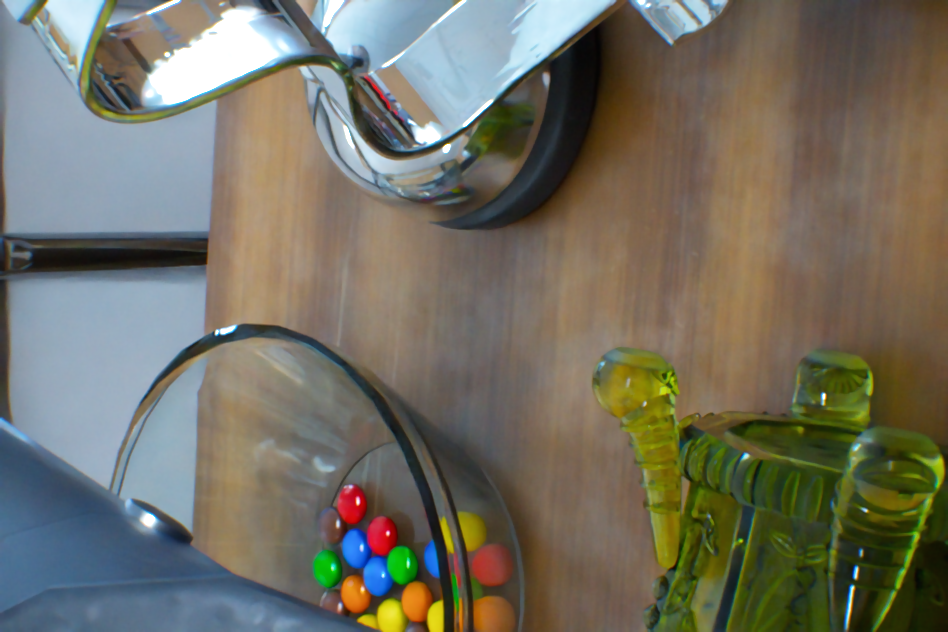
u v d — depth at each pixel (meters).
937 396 0.527
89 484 0.066
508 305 0.625
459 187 0.596
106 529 0.063
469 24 0.504
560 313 0.611
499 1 0.503
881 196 0.537
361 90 0.502
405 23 0.584
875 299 0.539
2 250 1.197
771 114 0.559
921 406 0.530
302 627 0.052
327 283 0.679
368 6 0.589
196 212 1.298
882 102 0.536
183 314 1.292
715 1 0.517
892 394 0.536
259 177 0.700
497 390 0.629
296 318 0.690
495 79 0.496
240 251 0.708
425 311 0.649
